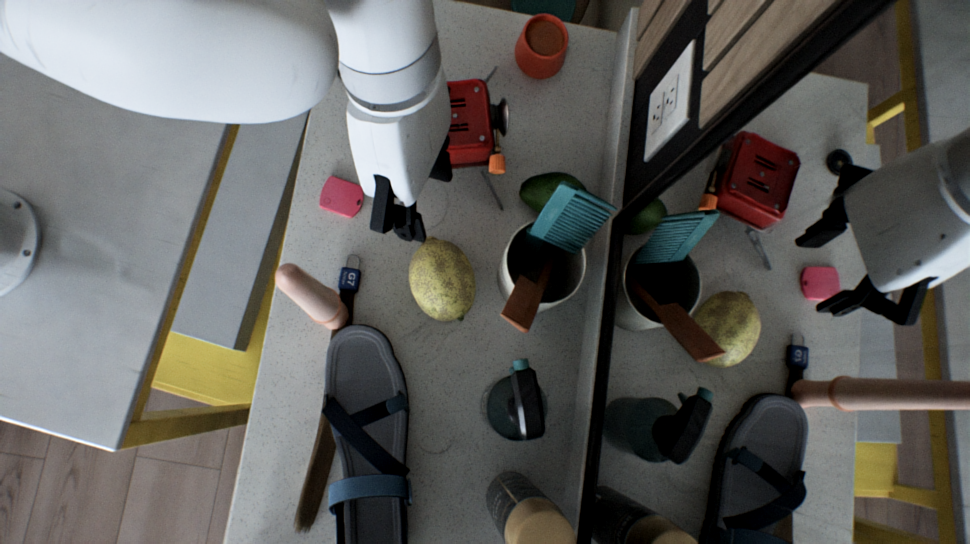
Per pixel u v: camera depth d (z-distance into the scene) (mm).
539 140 849
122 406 730
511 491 648
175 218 771
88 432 722
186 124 791
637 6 940
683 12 651
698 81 577
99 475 1472
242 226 1345
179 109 329
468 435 777
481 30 869
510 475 739
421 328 795
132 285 754
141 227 766
